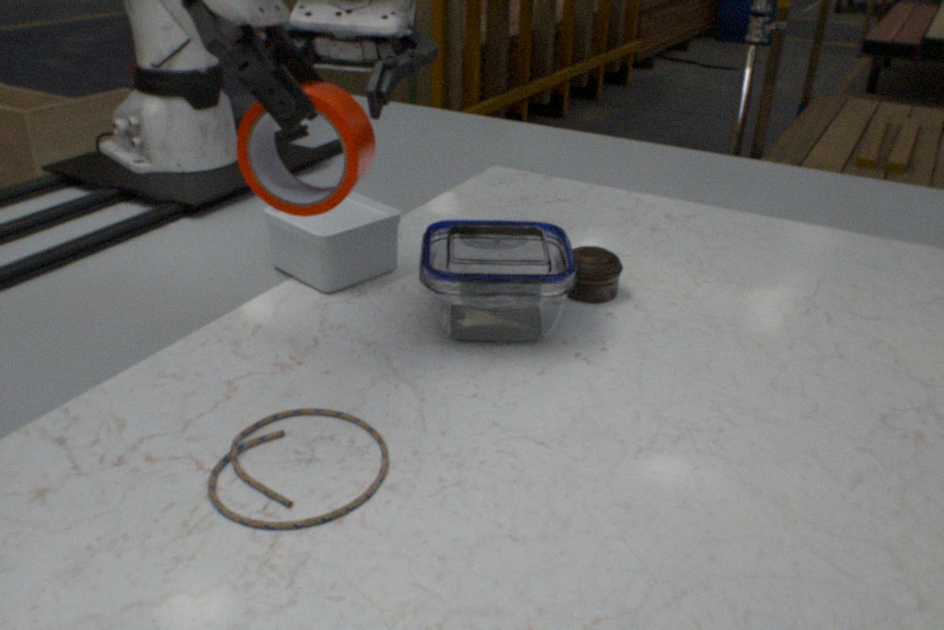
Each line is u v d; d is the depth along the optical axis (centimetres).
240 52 60.4
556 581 56.5
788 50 758.1
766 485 66.2
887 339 88.5
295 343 84.0
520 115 468.2
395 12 74.0
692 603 55.1
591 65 524.1
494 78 430.9
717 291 97.8
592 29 548.2
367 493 63.2
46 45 675.6
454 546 59.1
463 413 73.9
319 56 76.6
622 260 105.0
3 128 228.1
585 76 530.5
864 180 137.3
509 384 78.4
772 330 89.5
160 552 57.8
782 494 65.3
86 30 742.9
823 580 57.3
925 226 119.2
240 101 529.9
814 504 64.3
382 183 128.9
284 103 63.3
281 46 70.2
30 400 73.9
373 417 72.9
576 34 519.1
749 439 71.7
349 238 92.2
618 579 56.8
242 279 97.0
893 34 576.7
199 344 83.3
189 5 60.7
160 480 64.6
